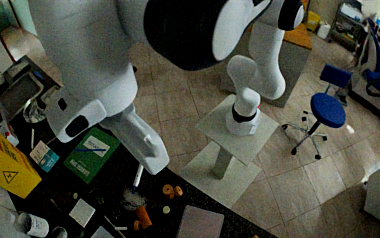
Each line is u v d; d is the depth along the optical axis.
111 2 0.146
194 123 1.849
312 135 1.548
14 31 4.748
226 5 0.123
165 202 0.580
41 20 0.116
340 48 2.816
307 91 2.067
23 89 1.152
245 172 1.503
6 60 1.810
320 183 1.378
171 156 1.647
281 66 1.565
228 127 0.955
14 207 0.491
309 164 1.501
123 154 0.692
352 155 1.491
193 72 2.324
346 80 1.181
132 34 0.182
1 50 1.673
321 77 1.291
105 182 0.626
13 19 4.600
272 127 0.952
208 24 0.125
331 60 2.518
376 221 0.999
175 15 0.123
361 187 1.267
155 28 0.139
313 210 1.246
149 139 0.218
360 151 1.503
